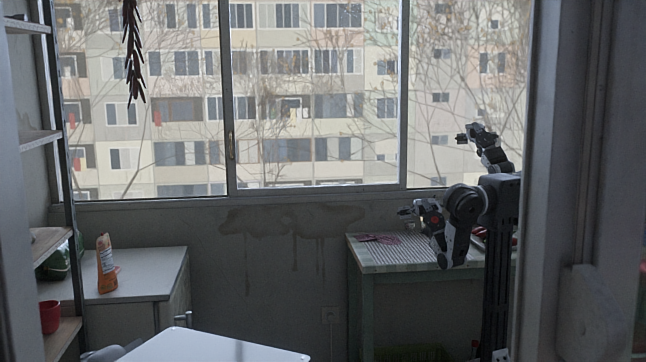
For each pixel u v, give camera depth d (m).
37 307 0.789
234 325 2.637
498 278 1.896
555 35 0.846
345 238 2.580
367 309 2.227
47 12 1.707
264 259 2.590
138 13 2.263
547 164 0.884
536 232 0.927
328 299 2.664
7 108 0.718
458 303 2.743
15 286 0.725
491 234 1.893
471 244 2.401
